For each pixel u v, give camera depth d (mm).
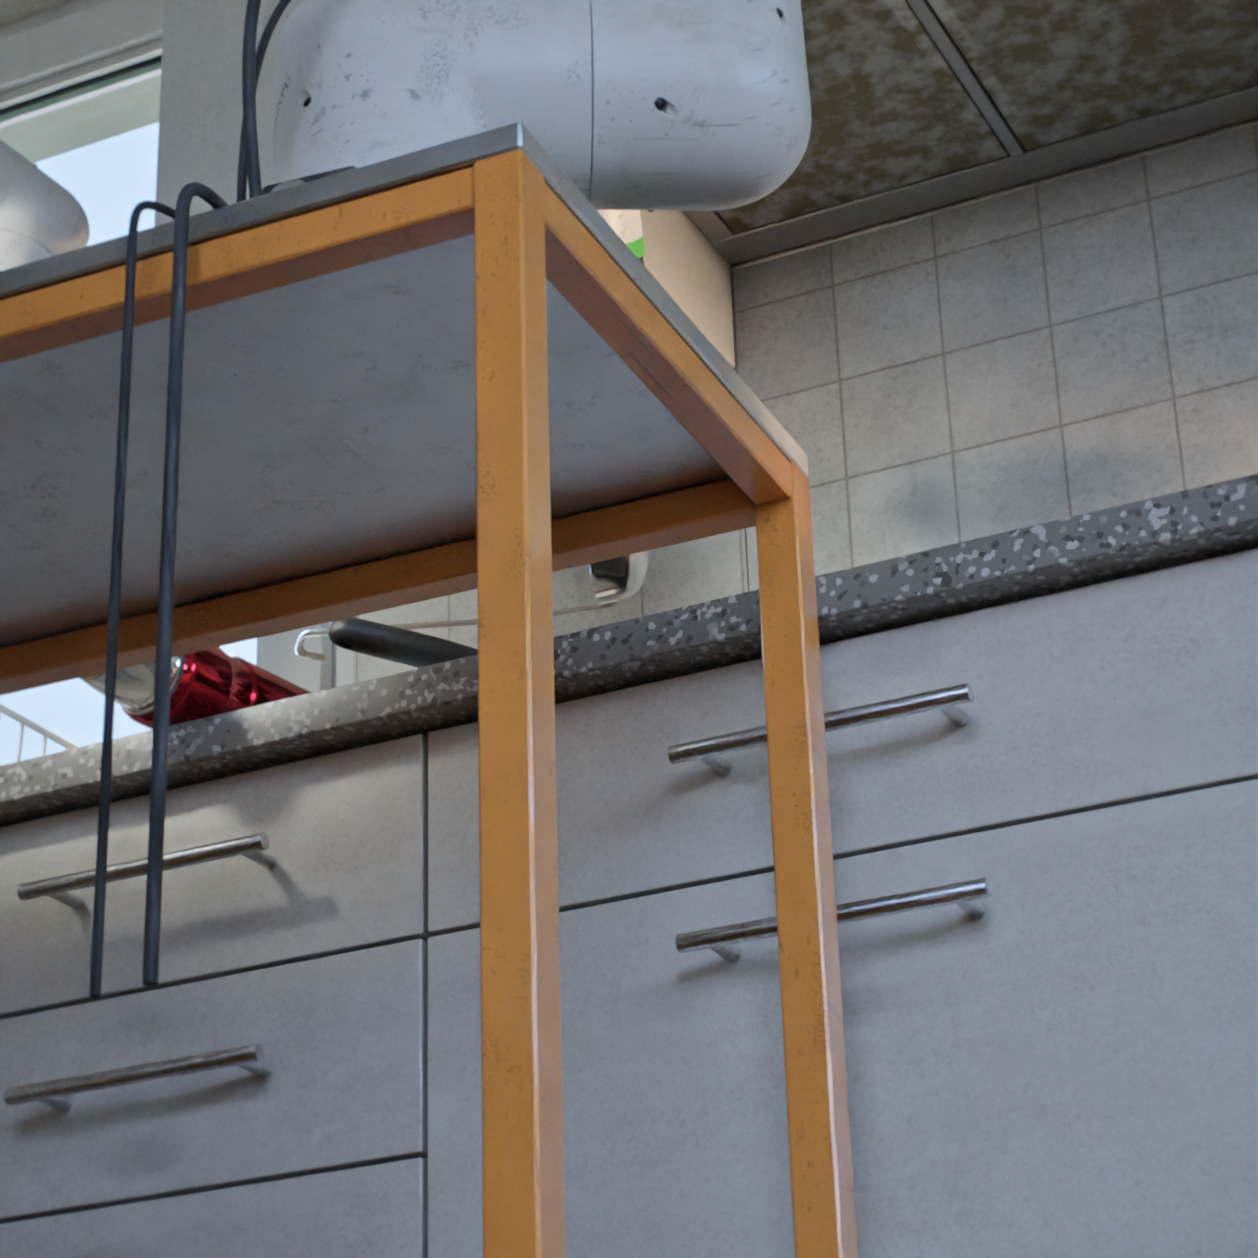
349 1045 1904
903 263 2653
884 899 1724
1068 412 2518
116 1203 1948
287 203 1443
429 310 1529
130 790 2061
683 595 2624
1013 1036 1703
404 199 1414
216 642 1839
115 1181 1946
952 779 1782
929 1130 1704
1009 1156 1676
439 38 1641
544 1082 1206
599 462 1688
